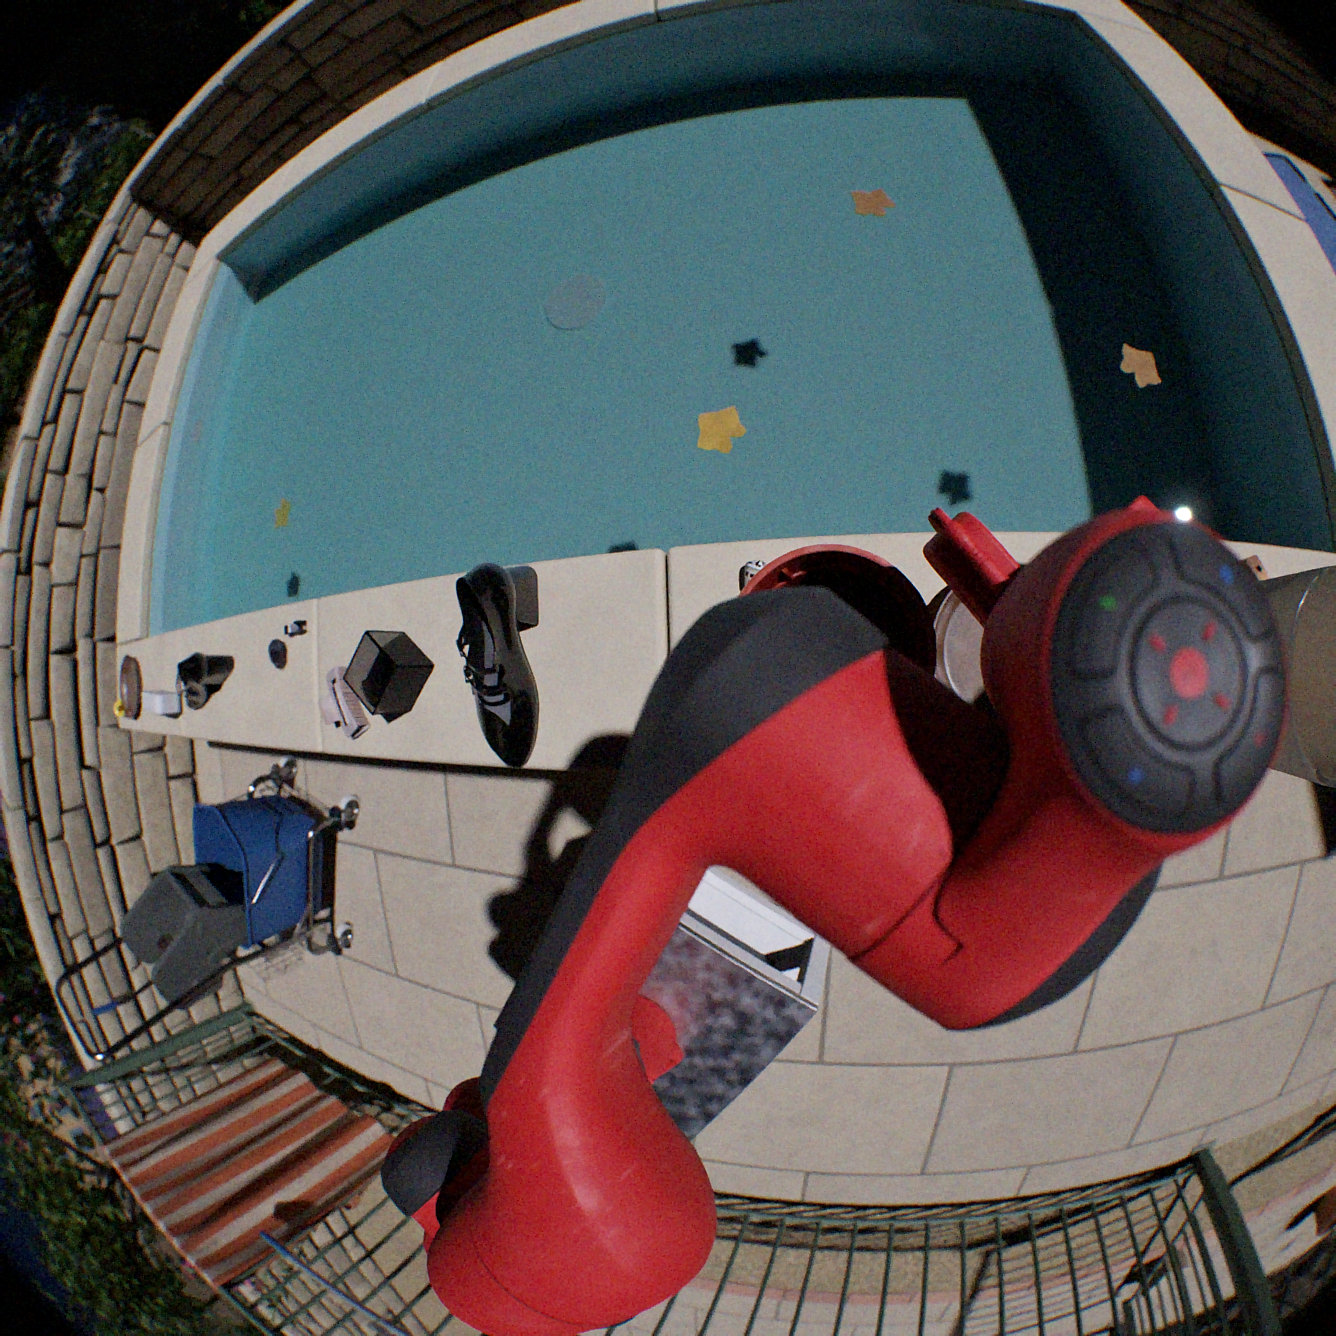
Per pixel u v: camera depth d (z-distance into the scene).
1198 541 0.094
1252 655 0.084
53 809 1.139
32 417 0.907
